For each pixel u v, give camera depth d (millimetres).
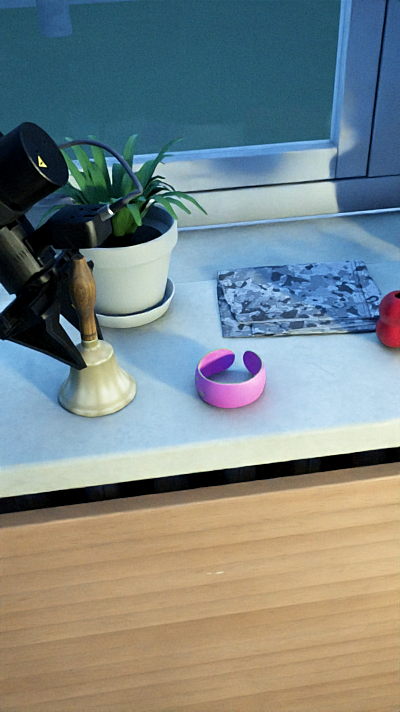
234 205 1020
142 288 773
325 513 732
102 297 779
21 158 554
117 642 806
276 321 790
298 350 752
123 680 862
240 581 780
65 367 742
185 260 943
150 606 773
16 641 776
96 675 841
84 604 763
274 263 926
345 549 773
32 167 556
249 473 885
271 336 777
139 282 765
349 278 862
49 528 668
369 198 1046
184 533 717
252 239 990
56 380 723
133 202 717
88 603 763
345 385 698
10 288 623
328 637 869
